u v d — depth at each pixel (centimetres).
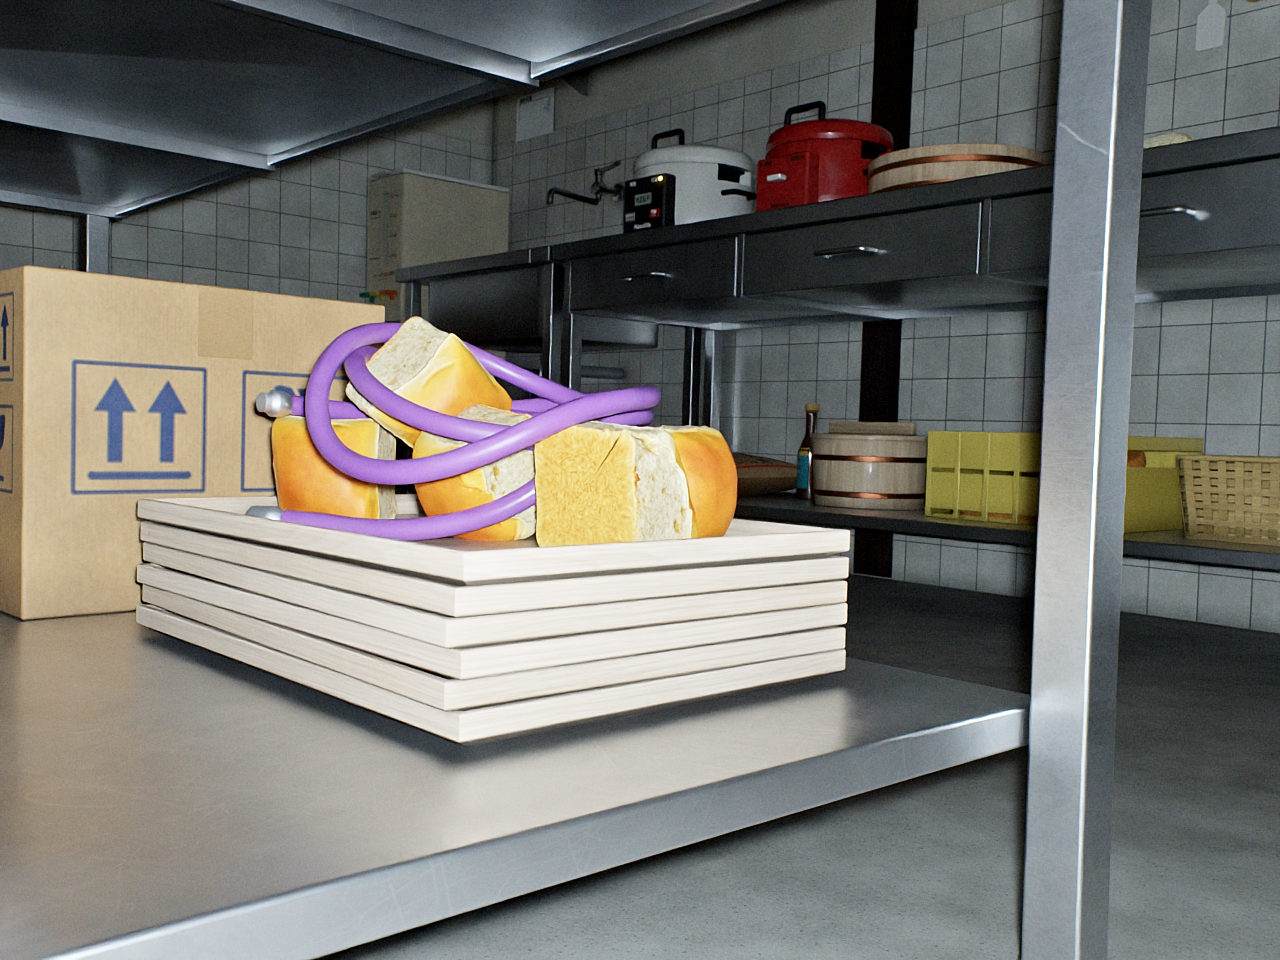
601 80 377.8
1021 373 268.2
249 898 38.0
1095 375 65.6
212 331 96.0
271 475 100.1
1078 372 66.3
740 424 332.8
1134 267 67.1
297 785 49.8
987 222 208.4
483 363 86.2
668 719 62.8
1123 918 89.0
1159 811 115.2
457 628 54.1
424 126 403.7
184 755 53.8
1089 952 67.4
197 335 95.2
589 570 58.9
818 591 70.9
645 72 362.3
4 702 62.9
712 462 72.8
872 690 71.6
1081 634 66.3
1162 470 213.8
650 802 49.2
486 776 51.7
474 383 78.7
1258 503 189.6
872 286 238.5
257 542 70.5
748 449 330.5
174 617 78.2
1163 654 201.6
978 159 220.9
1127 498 206.3
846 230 231.0
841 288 243.1
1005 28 271.3
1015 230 204.1
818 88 311.6
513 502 70.8
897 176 228.2
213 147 148.1
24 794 47.9
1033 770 68.5
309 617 64.4
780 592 68.7
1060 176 67.1
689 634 63.9
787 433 319.8
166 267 348.0
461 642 54.3
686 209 287.4
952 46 281.6
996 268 206.8
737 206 291.3
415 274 348.0
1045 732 67.9
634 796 49.5
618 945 81.2
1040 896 68.3
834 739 59.8
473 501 72.2
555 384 86.5
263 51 108.6
